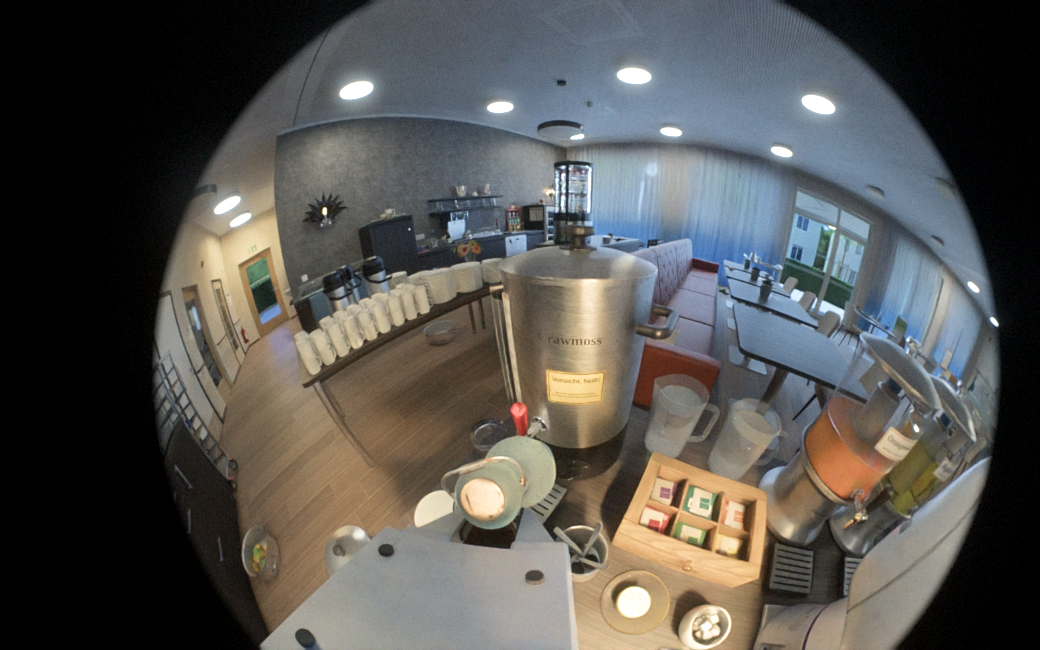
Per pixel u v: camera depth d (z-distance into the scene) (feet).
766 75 2.365
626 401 1.405
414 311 4.054
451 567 0.189
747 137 8.008
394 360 7.285
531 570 0.200
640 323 1.050
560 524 1.419
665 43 2.644
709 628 0.729
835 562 0.813
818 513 0.943
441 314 4.756
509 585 0.180
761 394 6.264
